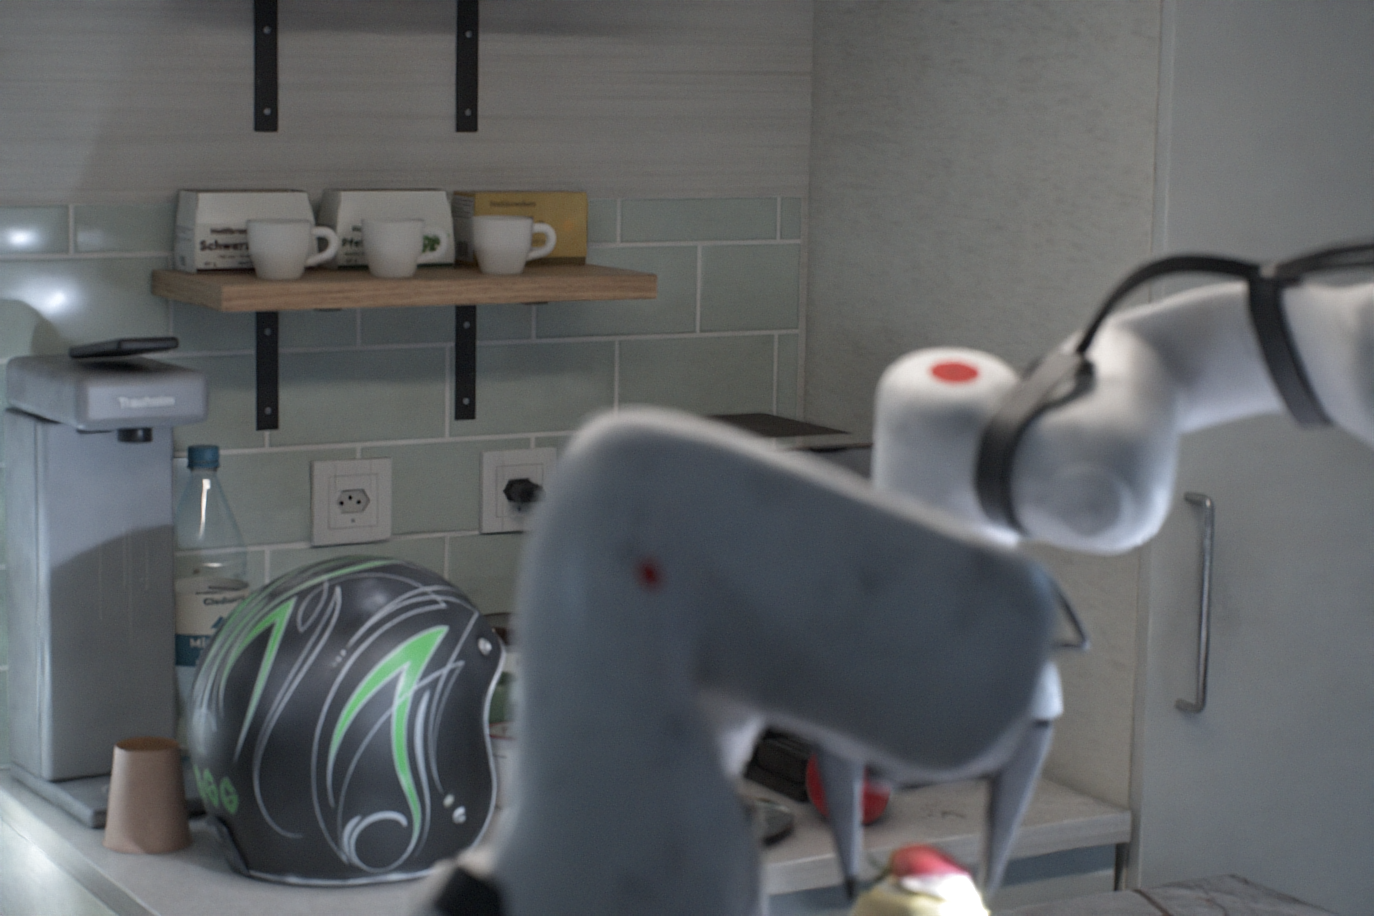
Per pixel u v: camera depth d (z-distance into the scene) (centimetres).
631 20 303.7
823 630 90.4
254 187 285.3
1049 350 280.3
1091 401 140.4
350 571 245.2
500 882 90.1
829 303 314.8
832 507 91.5
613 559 88.0
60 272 276.3
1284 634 277.8
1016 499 140.6
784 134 314.8
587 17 301.1
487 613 304.0
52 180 275.1
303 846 239.9
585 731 87.2
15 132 272.8
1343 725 283.2
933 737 91.3
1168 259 142.7
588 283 282.7
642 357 309.2
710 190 311.1
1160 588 269.3
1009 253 285.2
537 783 88.6
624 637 87.2
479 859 122.0
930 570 91.1
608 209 304.8
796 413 319.9
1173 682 271.6
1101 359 144.2
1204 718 274.1
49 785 267.4
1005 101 284.4
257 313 286.6
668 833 87.3
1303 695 280.0
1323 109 271.6
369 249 275.7
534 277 279.8
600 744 87.0
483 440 301.1
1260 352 143.2
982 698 90.6
